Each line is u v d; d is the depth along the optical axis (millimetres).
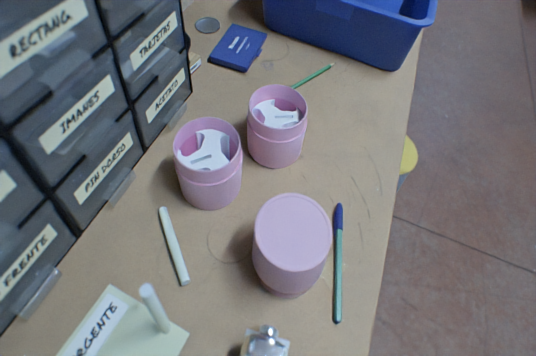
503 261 1492
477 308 1358
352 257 432
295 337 371
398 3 824
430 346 1257
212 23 696
